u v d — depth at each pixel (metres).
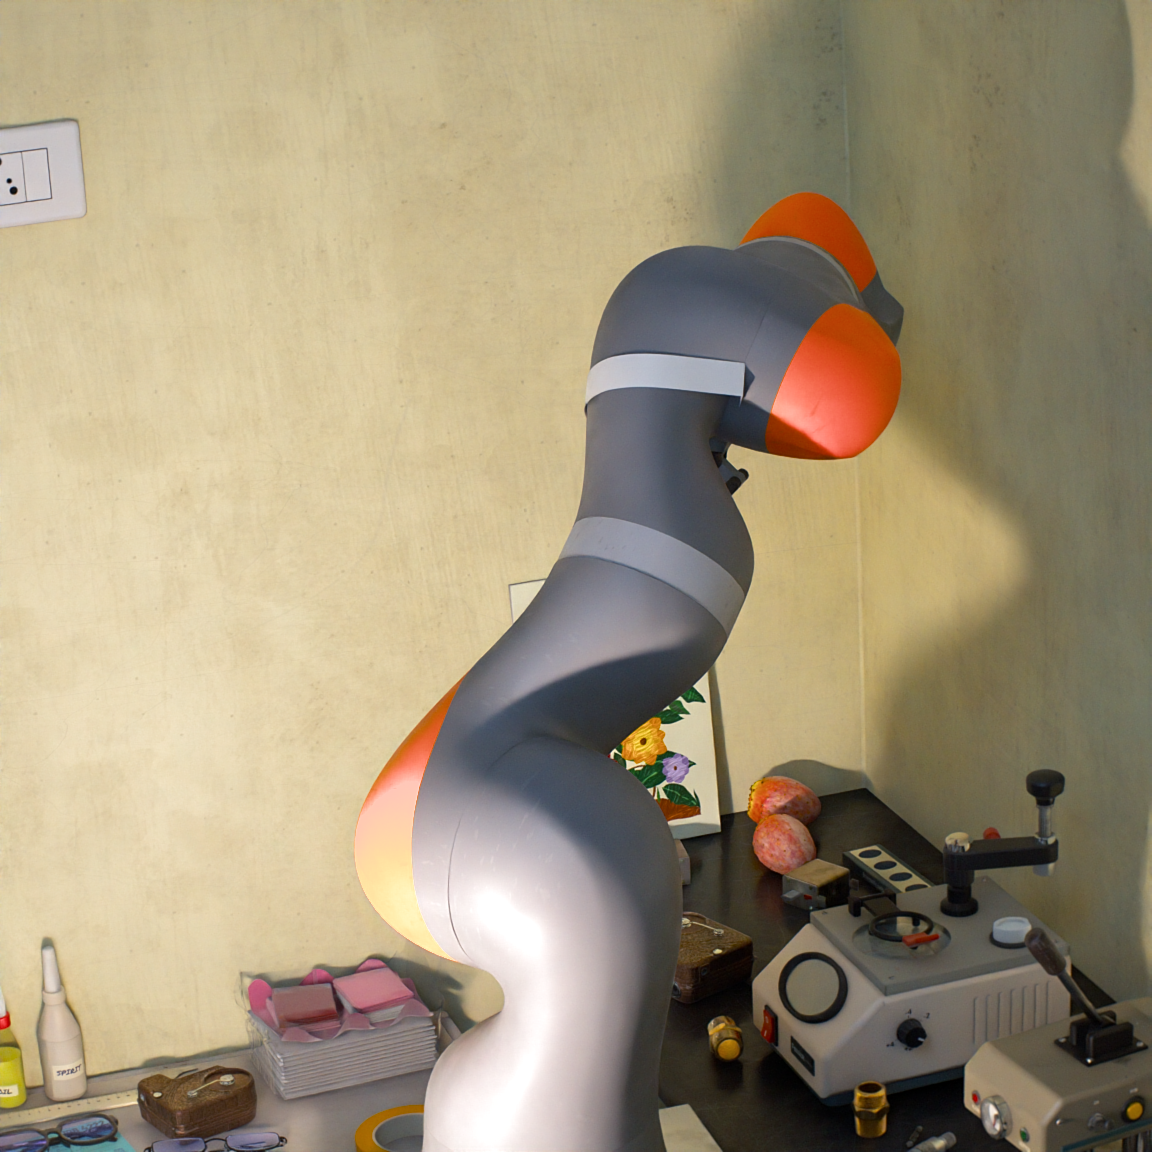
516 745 2.090
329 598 2.947
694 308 2.183
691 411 2.172
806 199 2.571
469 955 2.083
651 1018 2.090
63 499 2.843
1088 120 2.462
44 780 2.920
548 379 2.943
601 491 2.161
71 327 2.796
